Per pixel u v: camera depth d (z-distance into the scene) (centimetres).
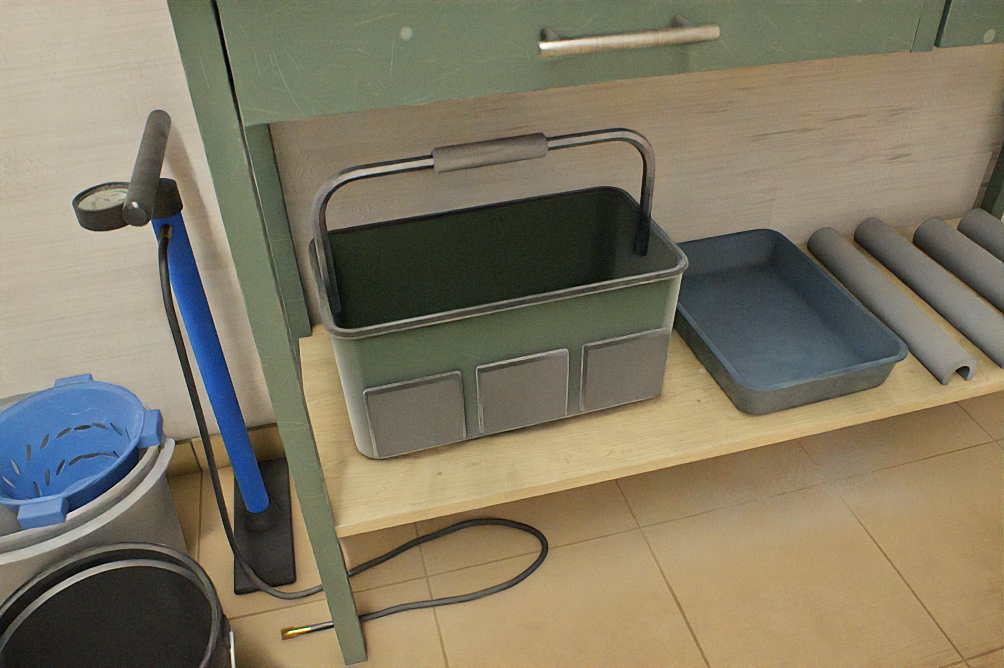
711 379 107.3
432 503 91.5
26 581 86.3
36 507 89.9
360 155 108.1
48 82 92.4
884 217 138.8
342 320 107.1
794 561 115.5
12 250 103.4
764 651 104.2
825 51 67.1
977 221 131.3
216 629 81.2
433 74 60.1
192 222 107.7
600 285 88.8
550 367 92.8
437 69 59.9
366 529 90.6
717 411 102.3
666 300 93.6
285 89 58.0
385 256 103.8
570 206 107.4
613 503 125.4
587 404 98.3
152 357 118.7
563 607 110.7
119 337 115.2
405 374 89.1
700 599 111.0
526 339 91.1
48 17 88.2
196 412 93.8
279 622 109.9
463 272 108.6
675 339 114.5
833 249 126.1
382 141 107.7
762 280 125.2
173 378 121.9
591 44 57.4
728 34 64.0
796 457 131.9
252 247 65.1
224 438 110.5
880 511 122.2
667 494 126.4
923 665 101.5
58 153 97.6
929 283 118.6
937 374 105.0
